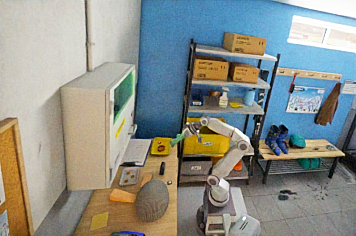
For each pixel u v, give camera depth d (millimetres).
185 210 1125
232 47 1819
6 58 426
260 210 2024
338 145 3151
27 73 491
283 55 2410
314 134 2955
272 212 2022
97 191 1062
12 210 463
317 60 2554
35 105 532
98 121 700
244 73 1965
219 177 965
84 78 747
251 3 2119
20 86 473
